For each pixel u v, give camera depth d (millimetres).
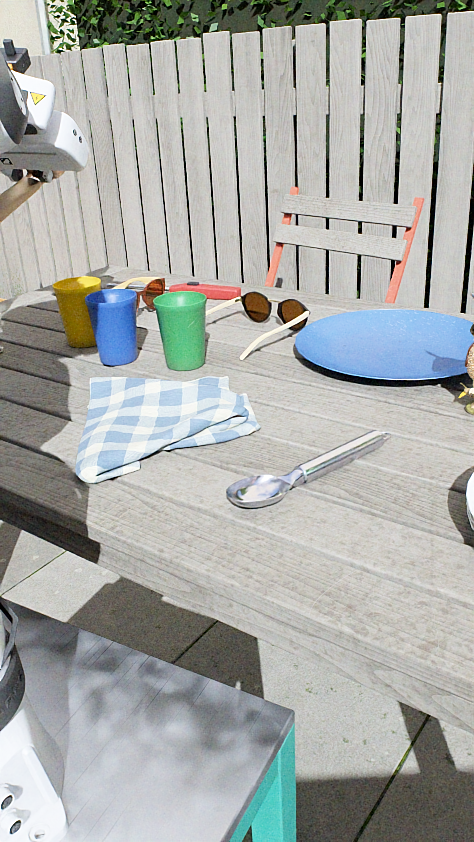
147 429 763
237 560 569
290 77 2105
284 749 624
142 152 2564
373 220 1654
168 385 833
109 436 736
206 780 570
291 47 2073
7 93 696
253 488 653
